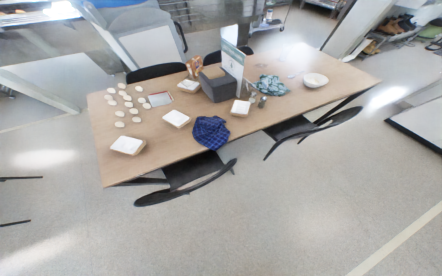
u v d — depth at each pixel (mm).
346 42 1779
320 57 1047
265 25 2697
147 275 886
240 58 565
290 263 917
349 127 1534
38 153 1361
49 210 1088
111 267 907
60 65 2217
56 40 1448
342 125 1549
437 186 1187
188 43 2629
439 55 2377
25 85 1202
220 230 1016
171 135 658
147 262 920
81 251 951
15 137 1464
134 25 1055
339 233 1006
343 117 740
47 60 2300
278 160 1319
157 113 736
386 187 1182
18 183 1202
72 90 1881
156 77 958
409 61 2277
